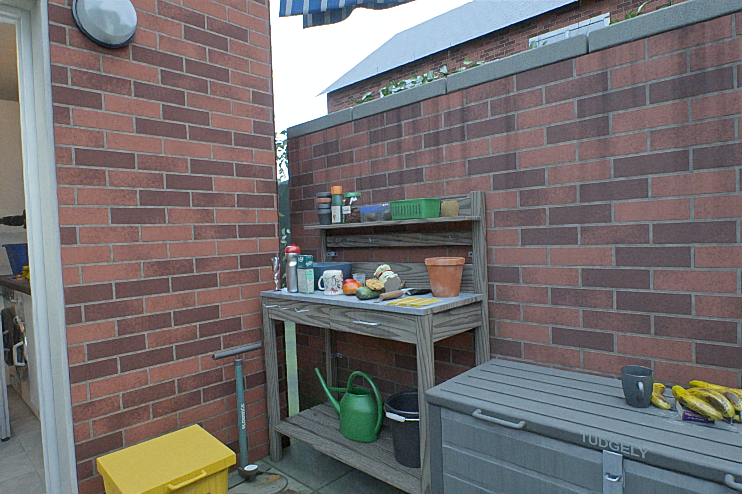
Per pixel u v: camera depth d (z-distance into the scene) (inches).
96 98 67.45
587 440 44.07
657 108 55.08
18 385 129.41
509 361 68.42
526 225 67.61
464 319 67.68
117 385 69.39
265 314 85.93
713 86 51.08
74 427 65.03
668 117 54.33
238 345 84.96
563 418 47.14
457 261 67.93
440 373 80.03
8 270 151.00
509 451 50.46
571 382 57.96
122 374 69.94
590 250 61.47
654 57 54.97
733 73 49.75
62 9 64.13
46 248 67.32
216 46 81.92
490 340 72.82
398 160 84.10
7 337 126.65
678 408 47.17
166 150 75.22
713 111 51.23
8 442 99.28
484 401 53.37
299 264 81.13
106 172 68.46
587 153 61.06
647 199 56.39
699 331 53.30
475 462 53.62
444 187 77.38
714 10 50.39
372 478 79.60
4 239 150.24
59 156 63.92
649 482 40.80
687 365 54.31
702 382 52.04
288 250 82.09
